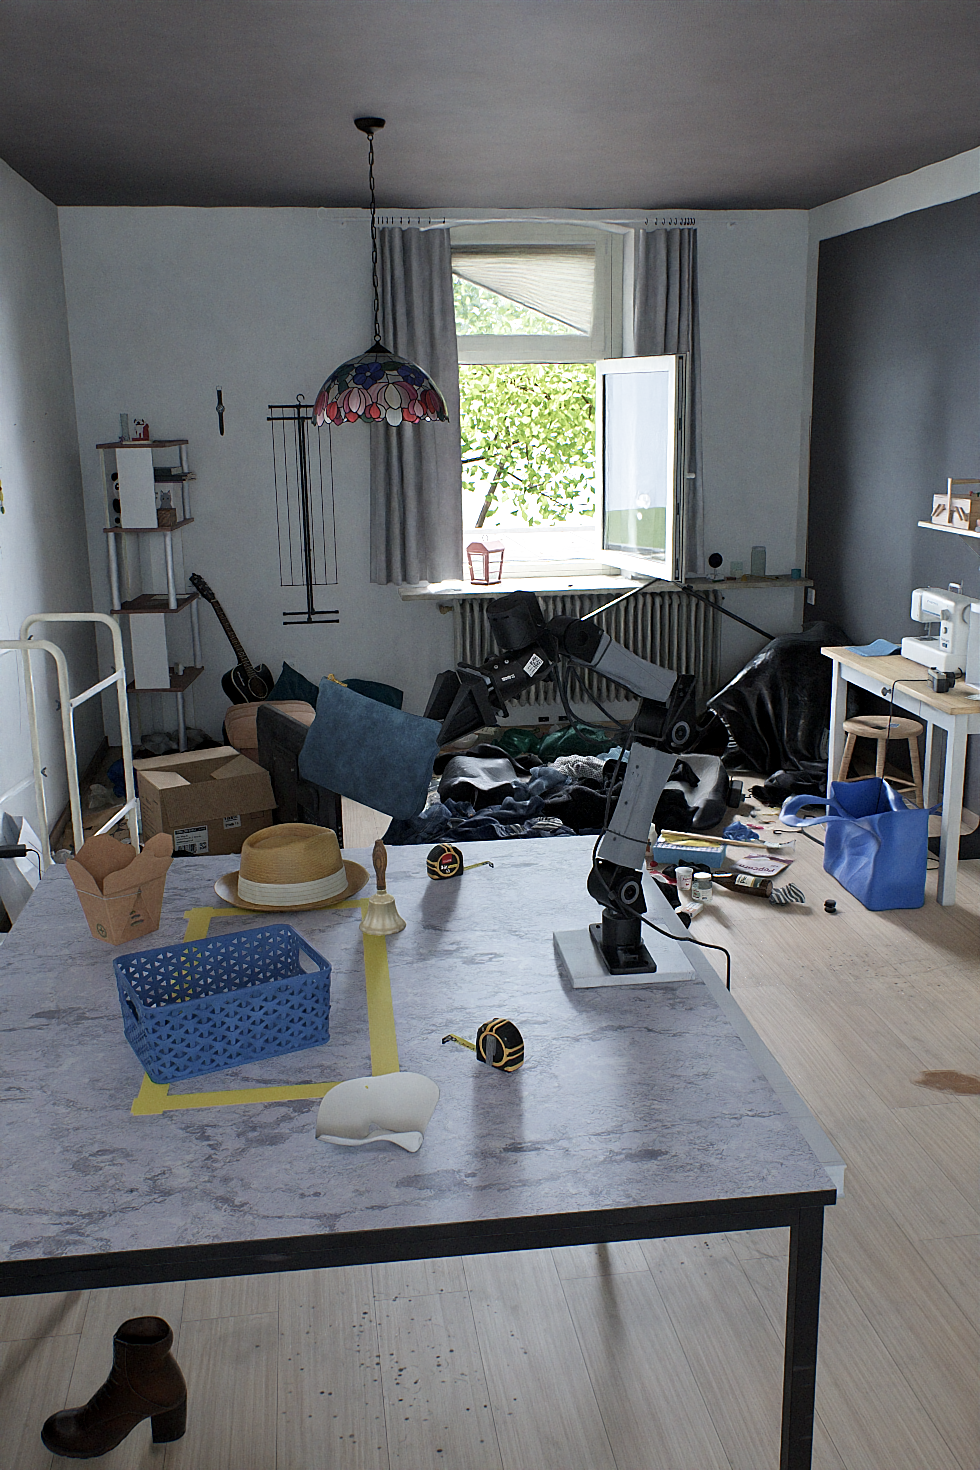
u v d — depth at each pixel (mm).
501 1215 1495
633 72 4008
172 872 2604
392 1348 2579
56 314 6314
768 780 6224
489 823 5334
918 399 5917
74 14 3326
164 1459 2316
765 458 7321
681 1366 2519
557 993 2050
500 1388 2470
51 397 6072
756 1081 1778
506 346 7177
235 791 5284
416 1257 1500
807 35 3624
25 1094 1773
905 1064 3639
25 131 4735
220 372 6790
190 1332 2632
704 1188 1540
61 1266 1437
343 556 7105
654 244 6890
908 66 3986
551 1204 1514
